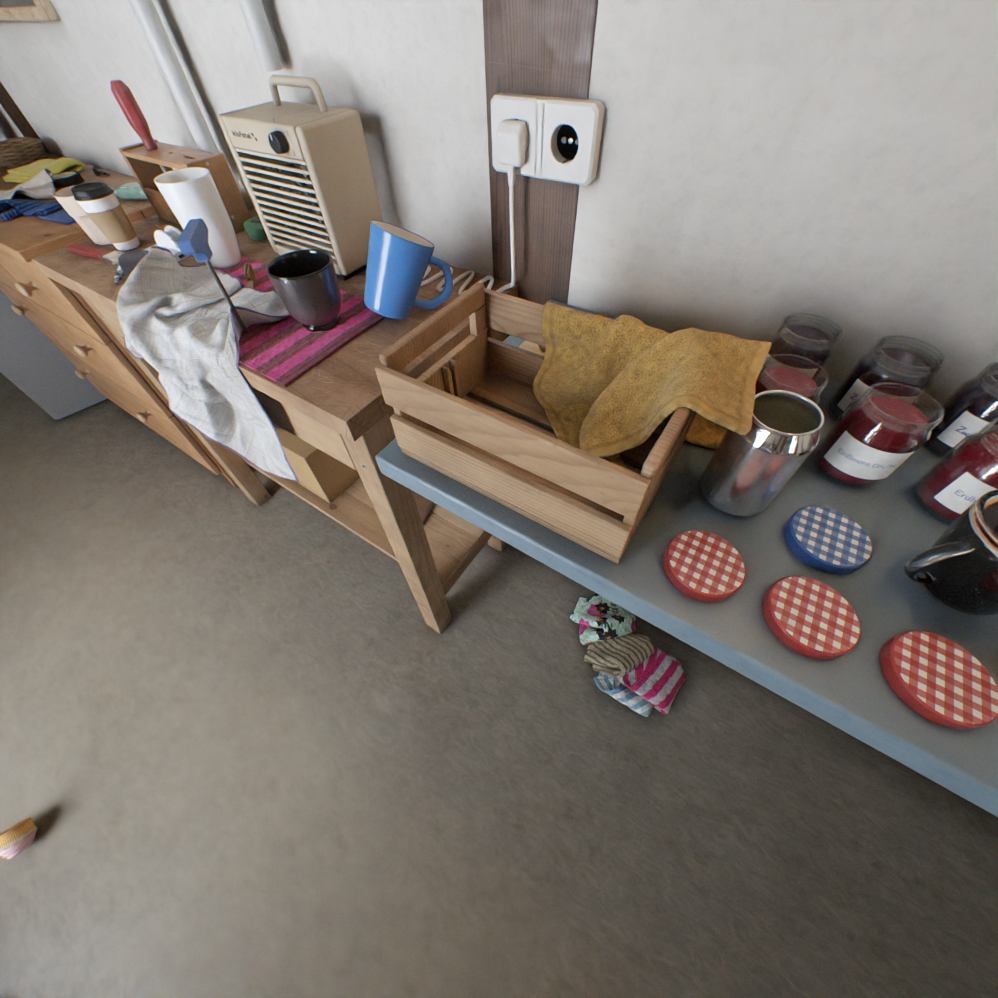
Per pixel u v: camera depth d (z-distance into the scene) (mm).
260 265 792
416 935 830
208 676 1152
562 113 503
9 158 1257
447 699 1093
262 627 1232
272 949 825
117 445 1740
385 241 559
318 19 610
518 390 544
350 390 554
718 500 411
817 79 389
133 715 1098
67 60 1014
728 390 354
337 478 1235
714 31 405
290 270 615
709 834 907
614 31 444
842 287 479
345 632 1214
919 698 303
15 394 1986
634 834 912
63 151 1347
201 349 625
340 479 1248
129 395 1414
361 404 535
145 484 1600
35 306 1290
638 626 1192
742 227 494
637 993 773
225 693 1123
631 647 1085
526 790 967
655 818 927
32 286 1076
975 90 346
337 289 609
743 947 803
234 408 806
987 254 402
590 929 826
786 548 396
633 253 581
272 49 652
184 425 1331
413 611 1245
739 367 371
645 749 1008
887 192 411
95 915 865
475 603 1253
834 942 803
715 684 1091
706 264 540
